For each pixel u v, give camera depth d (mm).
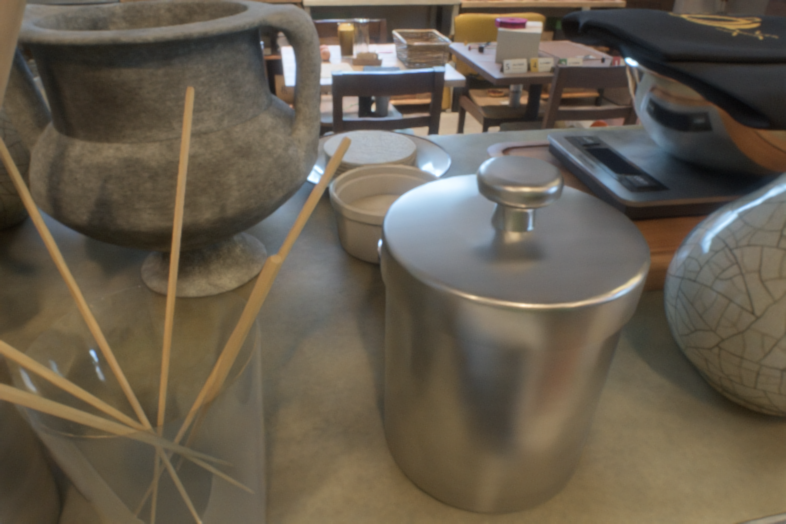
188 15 356
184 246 312
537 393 189
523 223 198
